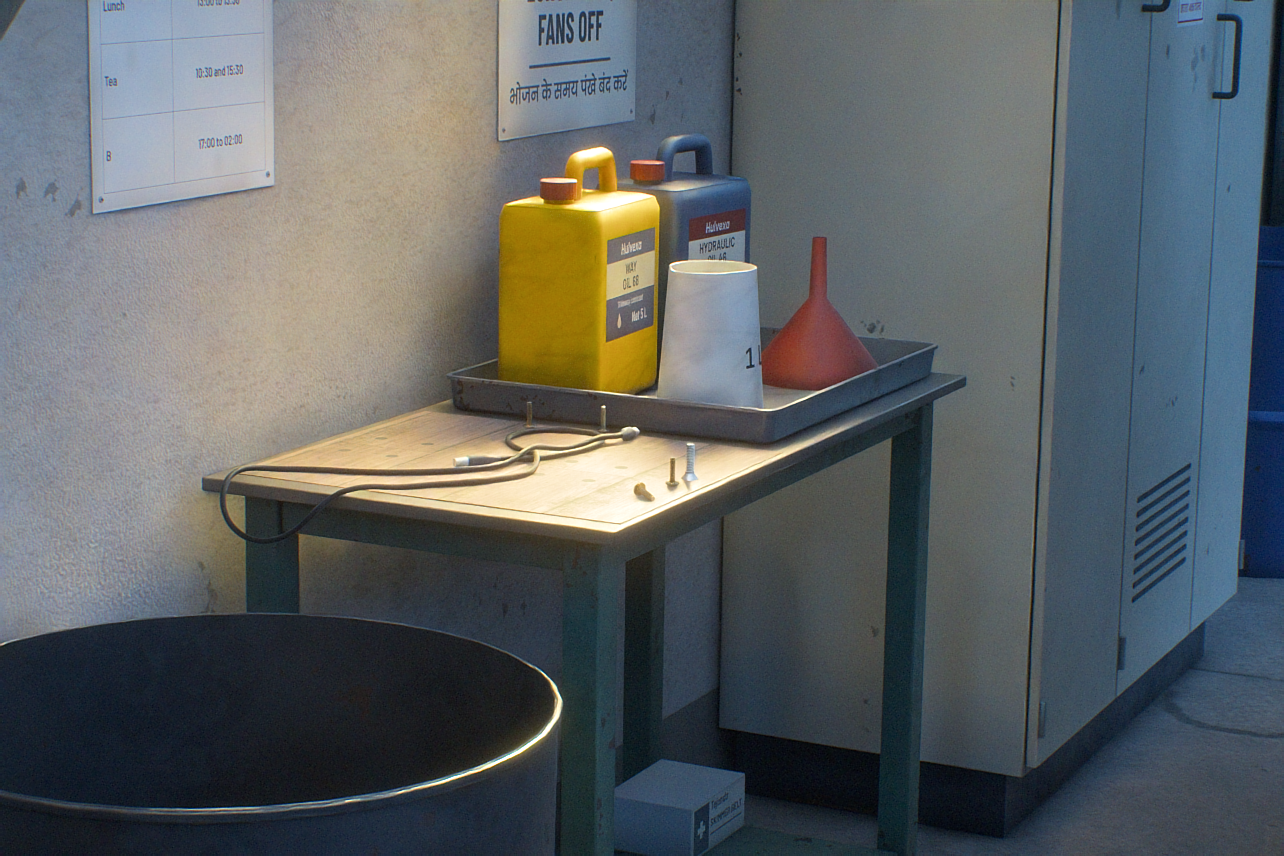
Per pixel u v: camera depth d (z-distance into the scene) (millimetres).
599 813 2594
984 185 3652
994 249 3661
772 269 3811
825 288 3233
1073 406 3750
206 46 2673
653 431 2948
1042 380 3671
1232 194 4422
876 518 3805
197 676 2575
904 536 3326
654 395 3140
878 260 3738
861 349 3232
